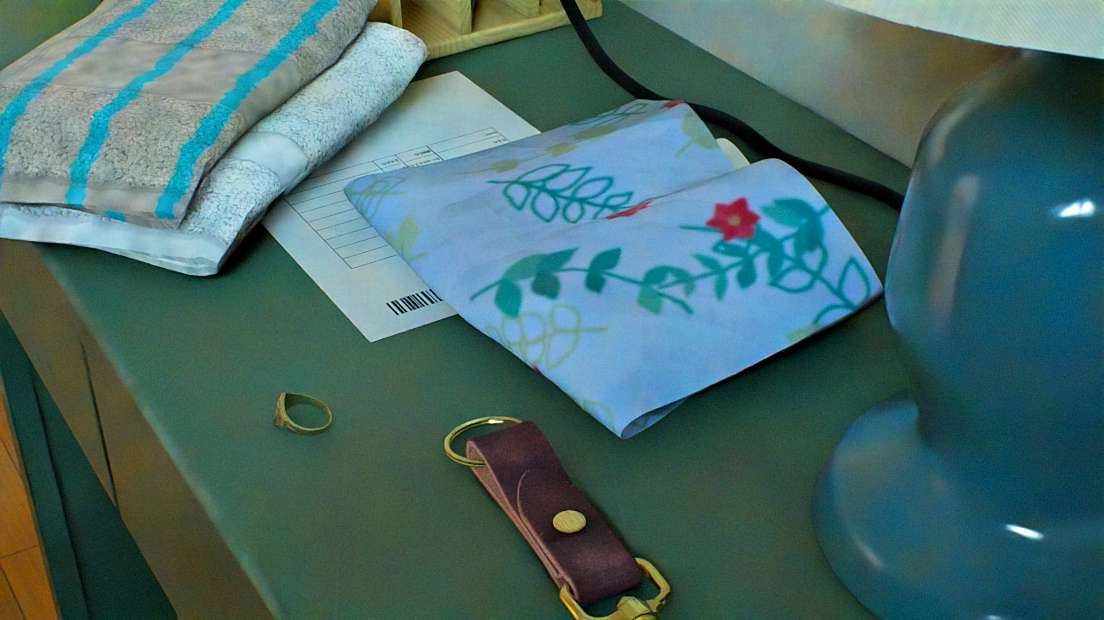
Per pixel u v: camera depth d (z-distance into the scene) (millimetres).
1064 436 383
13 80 616
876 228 596
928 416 415
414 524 462
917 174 393
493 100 698
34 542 1697
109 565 1248
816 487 460
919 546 417
